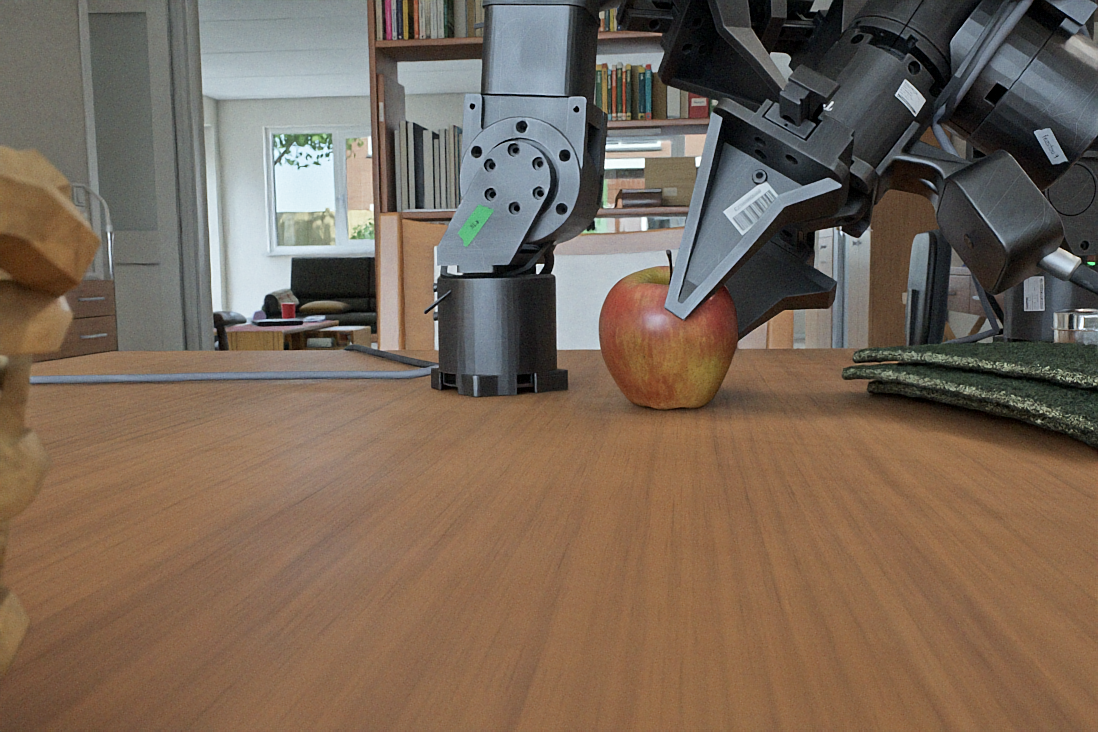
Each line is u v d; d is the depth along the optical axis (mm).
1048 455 367
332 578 233
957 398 453
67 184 130
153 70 5925
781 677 175
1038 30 485
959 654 184
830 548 252
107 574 240
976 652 185
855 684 172
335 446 404
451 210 4365
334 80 11128
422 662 183
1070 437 386
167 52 5908
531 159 526
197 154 6030
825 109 484
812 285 531
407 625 202
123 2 5904
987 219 458
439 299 553
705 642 191
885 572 233
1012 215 457
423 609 211
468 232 536
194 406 526
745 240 452
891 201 6306
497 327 547
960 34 487
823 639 192
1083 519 278
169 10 5937
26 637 200
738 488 319
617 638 194
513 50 536
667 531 270
